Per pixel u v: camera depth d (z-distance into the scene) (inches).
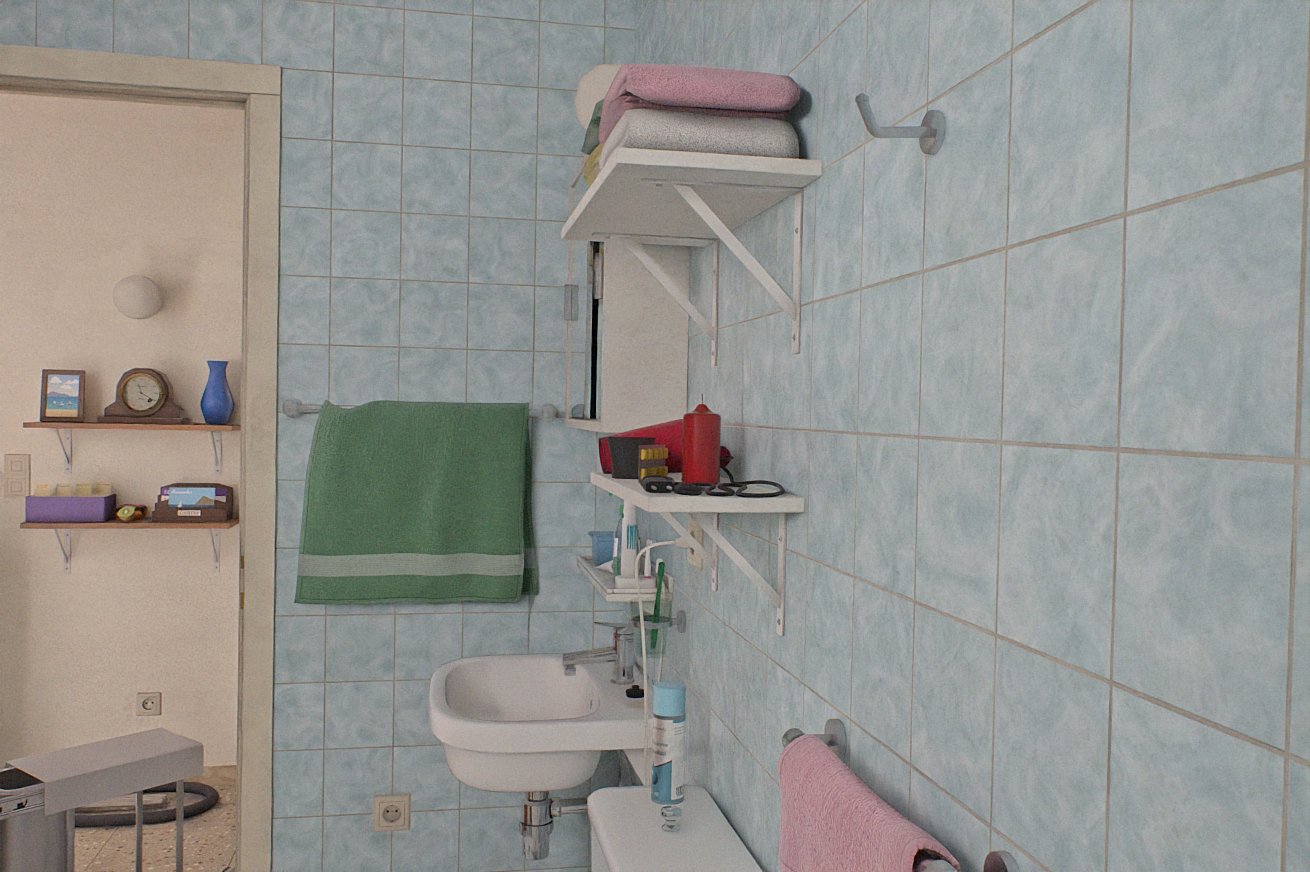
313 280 95.48
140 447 151.92
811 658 50.24
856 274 45.52
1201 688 24.59
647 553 80.91
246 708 94.87
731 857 57.10
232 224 153.49
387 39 96.16
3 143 147.63
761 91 49.90
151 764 107.87
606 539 92.50
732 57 65.82
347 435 92.34
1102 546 28.35
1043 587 31.08
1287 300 22.27
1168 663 25.72
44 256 148.96
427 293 97.38
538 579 99.93
